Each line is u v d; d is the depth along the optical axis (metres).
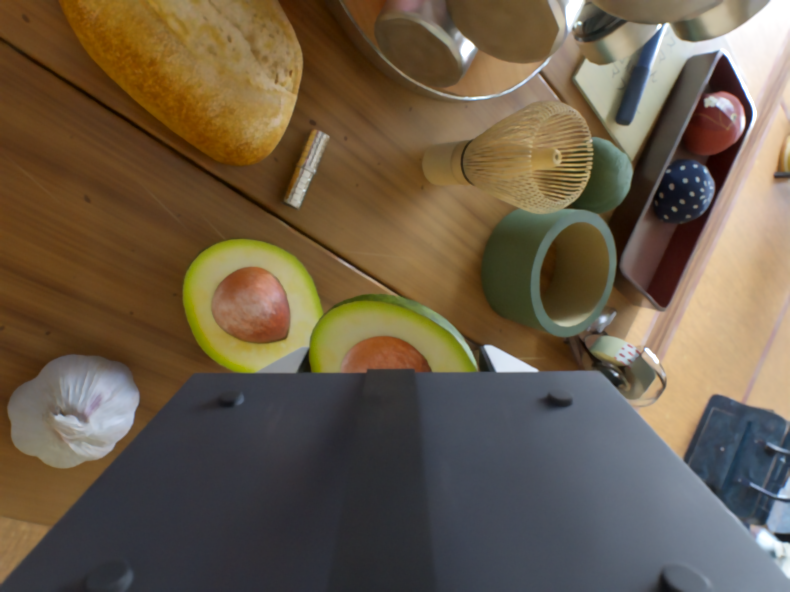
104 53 0.195
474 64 0.298
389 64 0.268
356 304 0.176
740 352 2.193
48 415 0.190
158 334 0.251
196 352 0.263
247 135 0.223
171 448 0.100
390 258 0.317
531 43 0.182
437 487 0.087
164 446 0.100
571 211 0.328
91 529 0.078
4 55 0.201
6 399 0.222
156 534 0.077
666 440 1.981
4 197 0.209
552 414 0.110
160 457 0.097
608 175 0.357
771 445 1.850
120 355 0.244
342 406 0.115
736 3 0.227
